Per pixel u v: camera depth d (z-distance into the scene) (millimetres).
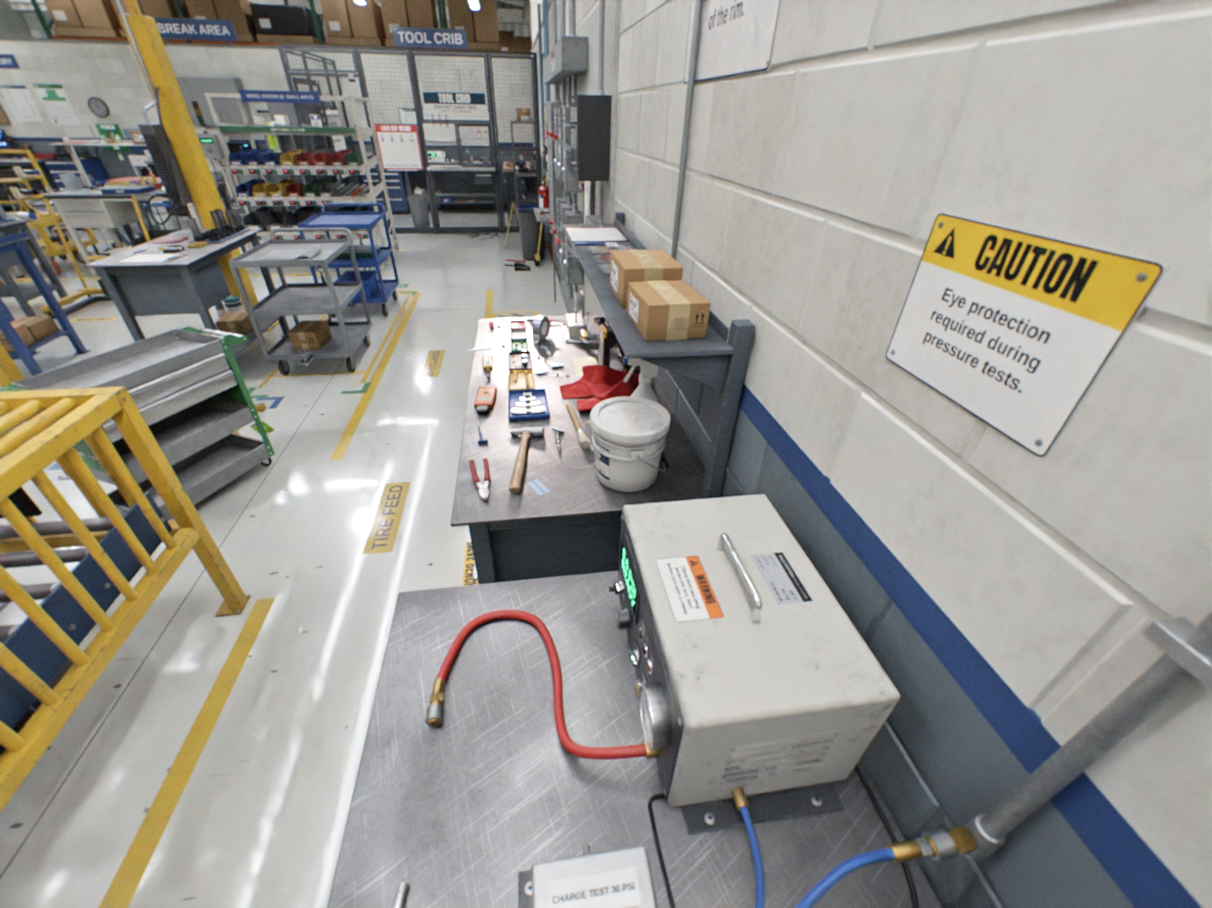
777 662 639
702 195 1307
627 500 1305
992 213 517
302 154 6095
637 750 719
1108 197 416
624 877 500
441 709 801
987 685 562
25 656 1270
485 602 1002
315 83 7840
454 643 904
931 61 578
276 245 3900
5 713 1214
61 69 8685
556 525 1389
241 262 3372
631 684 862
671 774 655
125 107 9081
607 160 2394
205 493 2570
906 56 615
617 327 1165
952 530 595
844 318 767
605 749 724
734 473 1236
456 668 882
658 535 829
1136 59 391
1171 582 392
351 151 6346
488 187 10617
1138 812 425
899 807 720
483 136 10077
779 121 911
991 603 550
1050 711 496
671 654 646
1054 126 453
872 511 734
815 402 860
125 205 6060
